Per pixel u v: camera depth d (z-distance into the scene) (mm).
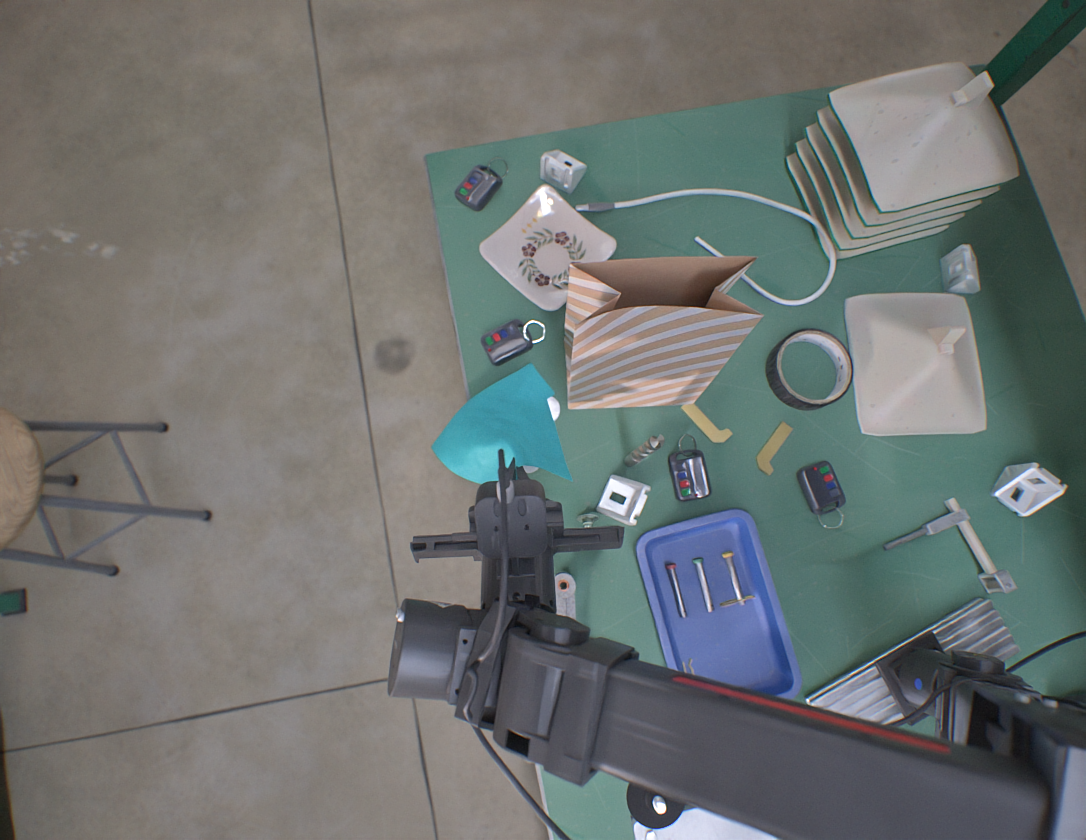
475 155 709
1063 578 623
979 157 568
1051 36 608
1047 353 669
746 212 697
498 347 655
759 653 607
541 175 697
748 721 259
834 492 629
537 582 422
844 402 657
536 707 309
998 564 626
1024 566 625
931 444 649
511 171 705
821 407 644
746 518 608
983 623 595
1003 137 586
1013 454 647
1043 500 614
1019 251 691
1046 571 624
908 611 617
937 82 575
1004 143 585
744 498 637
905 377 628
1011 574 624
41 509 1287
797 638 611
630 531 630
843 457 646
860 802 230
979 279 684
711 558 624
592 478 640
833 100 596
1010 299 680
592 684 296
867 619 615
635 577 622
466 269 682
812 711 274
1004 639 592
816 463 636
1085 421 654
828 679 604
